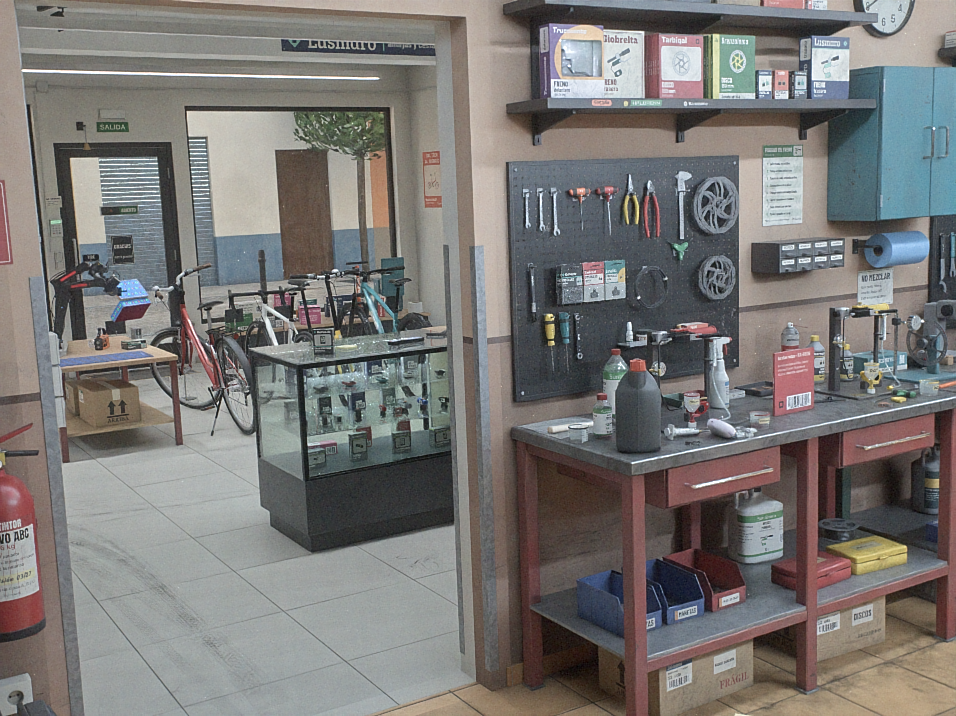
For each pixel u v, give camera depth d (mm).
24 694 2923
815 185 4306
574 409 3819
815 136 4276
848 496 4501
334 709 3687
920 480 4539
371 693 3791
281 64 11417
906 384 4099
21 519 2746
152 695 3846
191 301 11205
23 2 2930
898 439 3709
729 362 4148
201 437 7861
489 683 3776
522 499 3681
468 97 3469
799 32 4169
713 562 3783
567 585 3890
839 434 3621
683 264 3976
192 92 10977
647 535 4059
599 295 3730
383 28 9306
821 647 3909
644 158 3829
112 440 7873
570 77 3412
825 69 3982
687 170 3936
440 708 3665
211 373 8277
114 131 10632
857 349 4540
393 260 11697
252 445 7548
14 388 2866
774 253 4069
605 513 3944
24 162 2818
